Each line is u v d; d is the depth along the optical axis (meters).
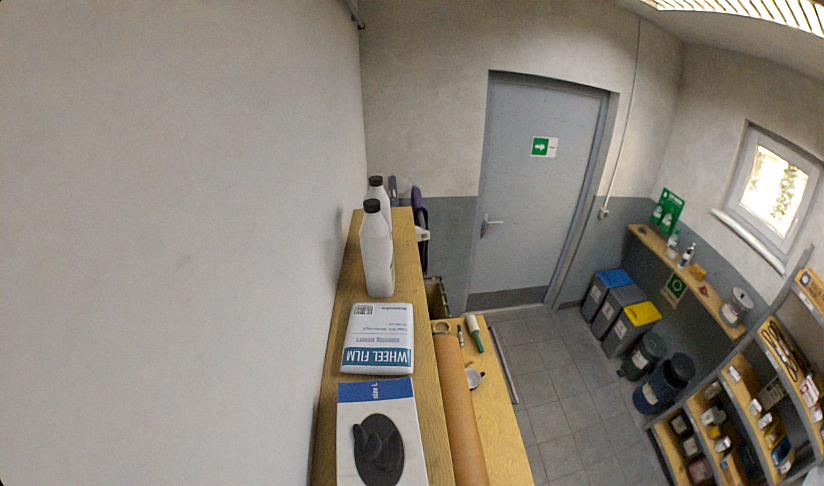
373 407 0.357
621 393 1.689
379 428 0.330
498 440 0.886
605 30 1.124
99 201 0.080
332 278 0.626
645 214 1.936
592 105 1.522
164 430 0.099
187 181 0.160
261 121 0.279
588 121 1.590
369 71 1.268
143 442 0.078
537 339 2.271
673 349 1.539
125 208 0.100
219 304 0.196
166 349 0.124
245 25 0.204
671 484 0.900
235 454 0.163
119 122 0.087
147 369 0.103
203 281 0.177
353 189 1.024
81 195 0.067
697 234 1.371
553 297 2.523
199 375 0.152
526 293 2.515
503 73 1.396
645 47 1.151
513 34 1.181
